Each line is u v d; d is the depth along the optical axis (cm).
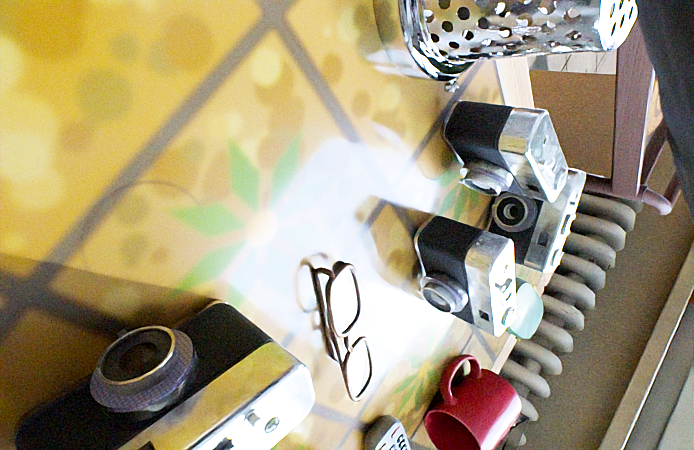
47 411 17.6
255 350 19.3
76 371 18.9
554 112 119.8
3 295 16.0
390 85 28.0
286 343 28.8
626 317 83.9
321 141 25.2
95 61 15.7
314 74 23.3
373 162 29.3
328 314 28.1
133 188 18.2
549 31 26.0
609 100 113.4
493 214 44.5
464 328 51.6
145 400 16.4
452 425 54.3
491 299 33.8
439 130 33.9
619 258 90.6
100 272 18.4
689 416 77.2
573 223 85.9
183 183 19.8
